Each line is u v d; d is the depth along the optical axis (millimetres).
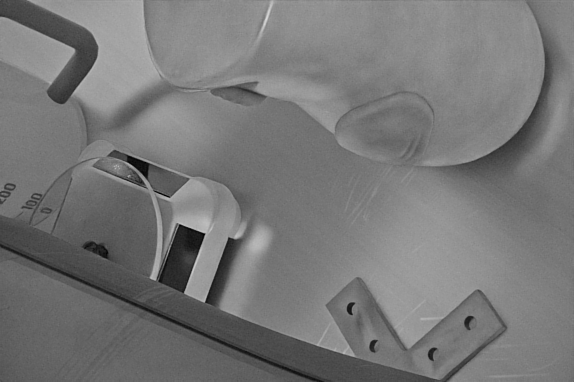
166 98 621
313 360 65
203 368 61
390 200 526
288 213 557
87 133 651
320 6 371
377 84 417
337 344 526
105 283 68
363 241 529
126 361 61
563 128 484
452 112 443
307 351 66
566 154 480
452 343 488
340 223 539
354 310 524
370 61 400
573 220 473
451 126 449
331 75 397
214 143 594
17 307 64
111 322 64
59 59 678
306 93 411
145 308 66
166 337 63
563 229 474
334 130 454
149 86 630
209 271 564
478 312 484
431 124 438
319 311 535
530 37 469
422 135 442
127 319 64
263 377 61
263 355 64
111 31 657
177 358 62
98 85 654
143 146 623
